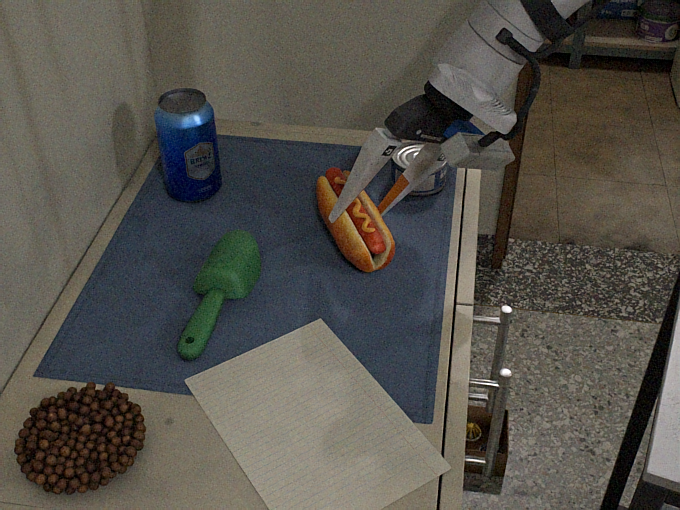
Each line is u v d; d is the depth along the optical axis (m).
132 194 1.009
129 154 1.032
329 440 0.733
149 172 1.044
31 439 0.708
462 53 0.794
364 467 0.711
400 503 0.685
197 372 0.792
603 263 2.105
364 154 0.840
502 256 2.061
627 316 1.962
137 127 1.049
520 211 2.268
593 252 2.137
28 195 0.796
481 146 0.806
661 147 2.502
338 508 0.681
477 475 1.632
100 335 0.829
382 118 1.876
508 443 1.603
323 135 1.107
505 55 0.785
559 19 0.764
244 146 1.086
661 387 0.859
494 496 1.596
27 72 0.772
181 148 0.935
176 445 0.730
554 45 0.790
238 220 0.968
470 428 1.698
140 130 1.060
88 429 0.711
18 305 0.798
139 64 1.036
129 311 0.855
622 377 1.820
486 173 1.925
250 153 1.074
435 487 0.697
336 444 0.729
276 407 0.760
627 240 2.173
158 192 1.010
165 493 0.693
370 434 0.737
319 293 0.875
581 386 1.802
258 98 1.656
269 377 0.787
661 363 1.180
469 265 0.911
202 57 1.280
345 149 1.080
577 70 2.864
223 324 0.840
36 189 0.811
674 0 2.884
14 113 0.757
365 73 1.812
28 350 0.816
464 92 0.766
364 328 0.835
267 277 0.893
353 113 1.879
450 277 0.894
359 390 0.774
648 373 1.200
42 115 0.808
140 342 0.822
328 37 1.772
